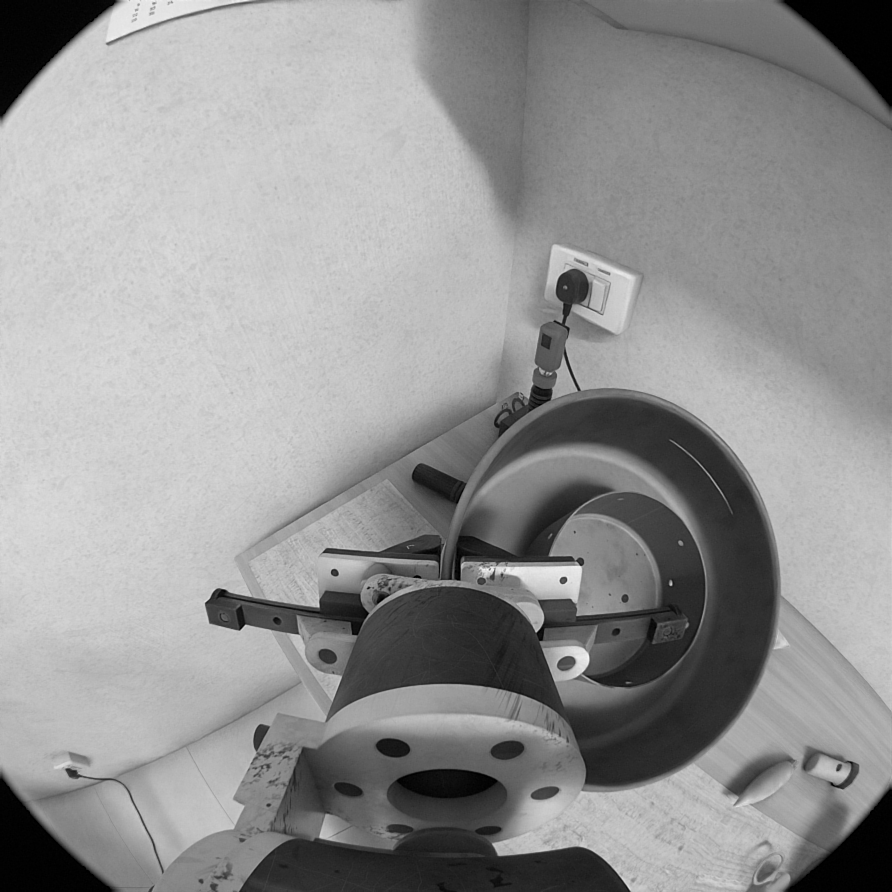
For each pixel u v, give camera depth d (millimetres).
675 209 342
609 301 448
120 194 190
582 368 585
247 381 407
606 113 324
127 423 318
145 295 268
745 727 294
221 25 129
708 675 220
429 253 474
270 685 867
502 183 469
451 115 351
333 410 525
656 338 457
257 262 334
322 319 431
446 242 479
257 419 446
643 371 499
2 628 219
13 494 221
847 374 255
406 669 66
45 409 231
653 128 296
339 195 345
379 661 72
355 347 489
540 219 499
